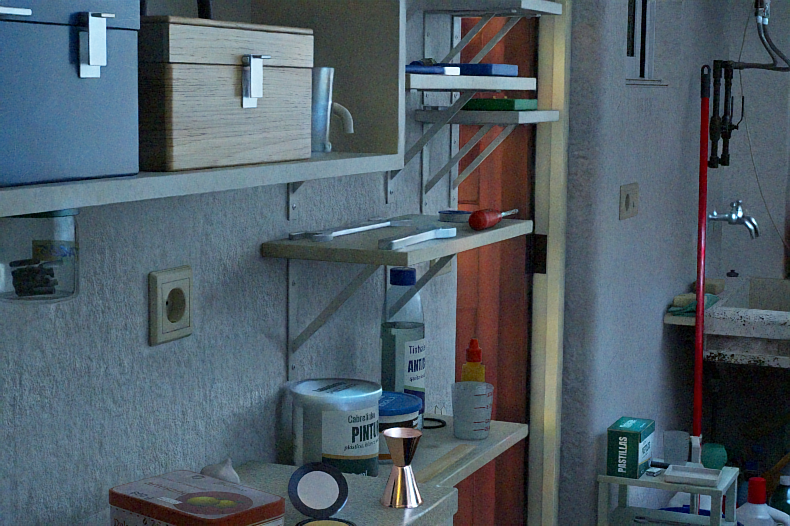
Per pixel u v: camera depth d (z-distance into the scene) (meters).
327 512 1.503
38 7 1.044
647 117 3.520
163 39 1.209
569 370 3.250
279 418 1.824
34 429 1.364
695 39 3.974
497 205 3.194
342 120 1.552
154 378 1.551
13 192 0.999
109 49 1.127
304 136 1.444
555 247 3.183
